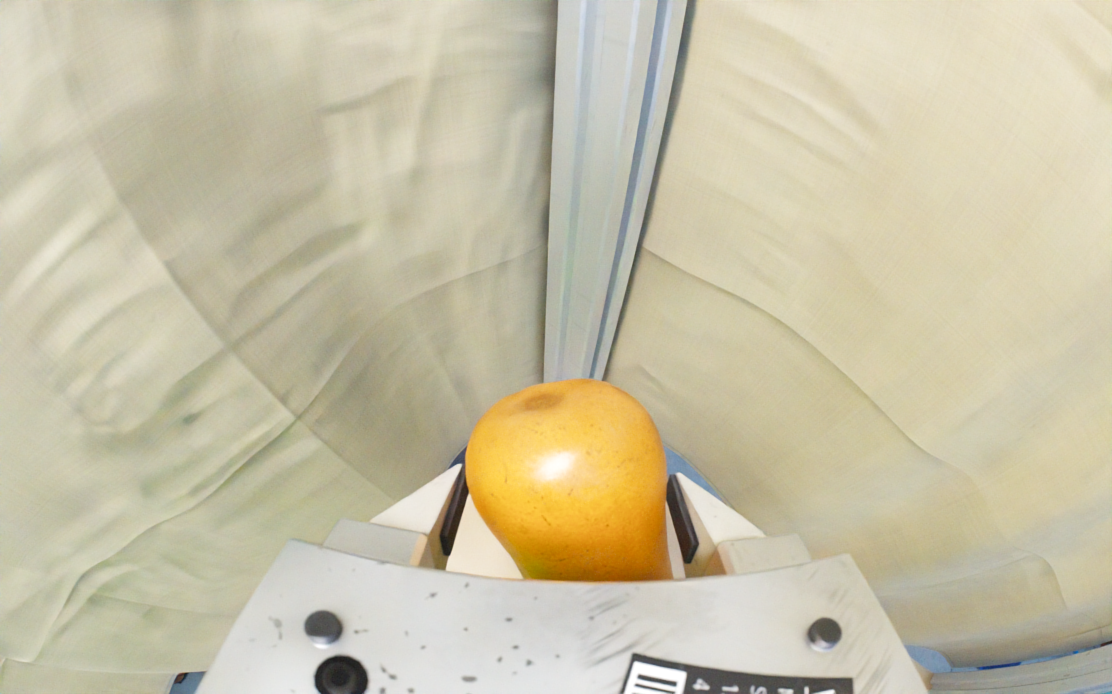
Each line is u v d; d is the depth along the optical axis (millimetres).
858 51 101
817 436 232
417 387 274
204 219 94
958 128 86
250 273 120
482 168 182
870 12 86
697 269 235
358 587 51
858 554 248
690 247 227
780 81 133
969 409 128
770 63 130
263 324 134
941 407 143
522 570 103
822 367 208
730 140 168
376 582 52
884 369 170
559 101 161
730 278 225
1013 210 80
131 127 57
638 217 214
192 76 68
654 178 215
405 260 197
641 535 93
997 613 125
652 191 222
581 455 87
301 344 158
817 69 119
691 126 177
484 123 163
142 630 123
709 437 343
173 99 66
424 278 214
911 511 194
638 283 278
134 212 69
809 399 227
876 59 98
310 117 115
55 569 66
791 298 204
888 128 113
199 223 93
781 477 280
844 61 108
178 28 54
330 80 111
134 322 82
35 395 50
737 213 193
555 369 332
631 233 220
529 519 86
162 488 111
